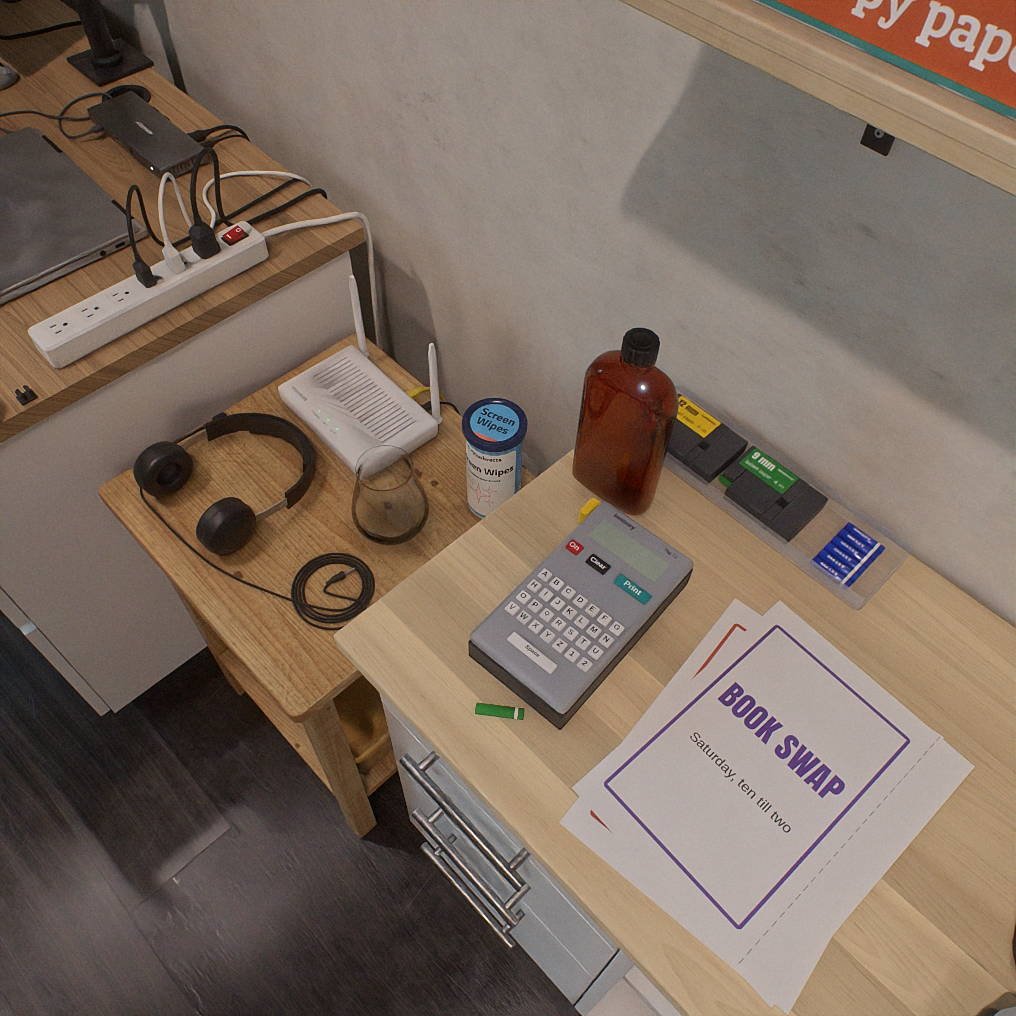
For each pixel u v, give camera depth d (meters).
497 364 1.301
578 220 0.986
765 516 0.882
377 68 1.098
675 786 0.745
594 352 1.107
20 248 1.119
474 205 1.114
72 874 1.403
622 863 0.709
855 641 0.829
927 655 0.823
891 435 0.835
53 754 1.512
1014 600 0.841
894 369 0.790
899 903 0.697
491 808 0.742
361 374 1.185
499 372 1.310
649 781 0.747
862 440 0.866
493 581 0.856
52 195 1.182
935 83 0.396
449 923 1.376
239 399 1.243
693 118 0.793
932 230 0.689
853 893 0.700
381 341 1.551
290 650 0.982
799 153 0.735
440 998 1.317
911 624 0.841
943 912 0.694
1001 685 0.807
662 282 0.944
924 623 0.842
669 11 0.459
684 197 0.854
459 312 1.295
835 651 0.822
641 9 0.470
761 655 0.817
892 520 0.898
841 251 0.760
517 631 0.777
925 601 0.856
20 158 1.227
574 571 0.814
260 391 1.202
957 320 0.717
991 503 0.796
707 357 0.960
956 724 0.784
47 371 1.025
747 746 0.767
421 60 1.027
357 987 1.322
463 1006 1.312
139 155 1.239
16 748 1.517
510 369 1.282
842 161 0.711
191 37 1.417
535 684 0.749
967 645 0.830
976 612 0.851
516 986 1.329
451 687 0.792
